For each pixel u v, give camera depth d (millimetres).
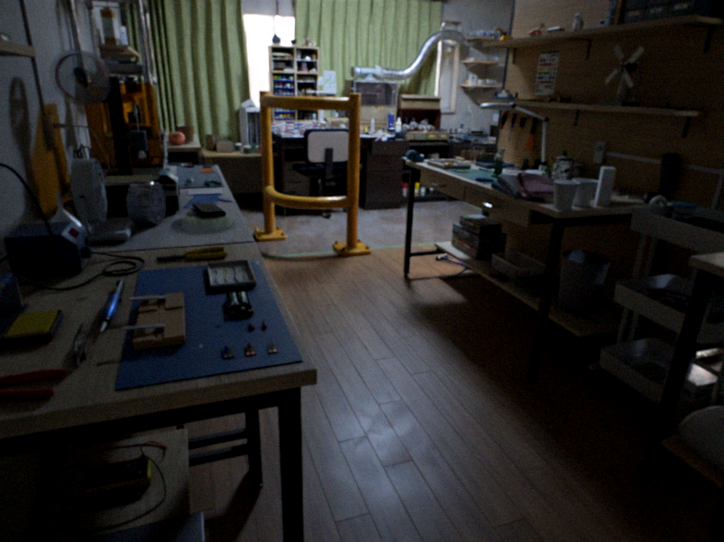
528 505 1389
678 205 1725
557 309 2180
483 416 1765
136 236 1221
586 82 2288
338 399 1838
